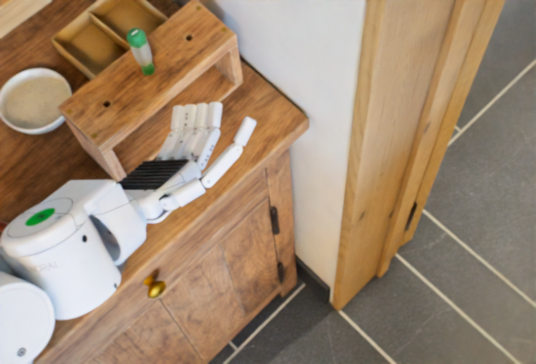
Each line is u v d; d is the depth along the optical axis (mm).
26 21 1123
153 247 971
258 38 998
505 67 2037
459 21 864
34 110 1055
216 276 1296
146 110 923
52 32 1114
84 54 1094
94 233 731
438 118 1181
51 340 928
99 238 741
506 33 2080
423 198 1582
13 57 1098
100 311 949
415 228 1770
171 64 944
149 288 1050
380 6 708
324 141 1076
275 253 1502
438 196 1894
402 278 1812
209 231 1119
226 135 1033
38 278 709
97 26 1108
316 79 946
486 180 1906
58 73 1058
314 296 1803
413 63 889
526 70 2032
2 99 1048
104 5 1109
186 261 1135
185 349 1465
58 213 711
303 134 1123
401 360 1735
